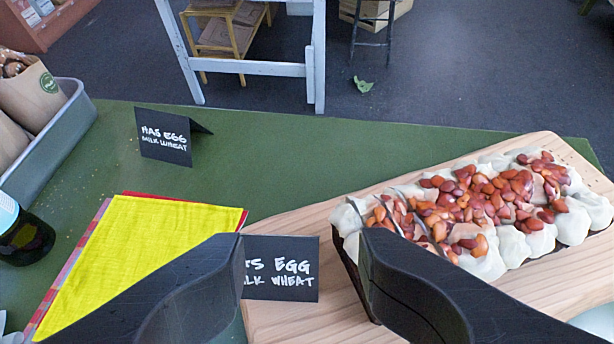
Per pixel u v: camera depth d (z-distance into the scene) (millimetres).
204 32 1999
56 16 2510
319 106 1853
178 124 484
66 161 534
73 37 2577
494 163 338
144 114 495
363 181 483
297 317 334
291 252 314
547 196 308
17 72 466
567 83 1971
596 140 1686
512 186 306
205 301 88
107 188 496
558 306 331
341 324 328
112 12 2809
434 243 287
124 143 554
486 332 64
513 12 2510
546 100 1887
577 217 294
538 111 1835
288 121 569
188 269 90
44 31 2453
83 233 450
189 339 87
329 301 343
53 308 383
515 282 346
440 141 524
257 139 545
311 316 334
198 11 1789
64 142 526
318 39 1521
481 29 2381
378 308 96
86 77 2233
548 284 343
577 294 336
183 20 1781
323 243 383
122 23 2680
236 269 100
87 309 380
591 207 302
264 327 330
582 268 351
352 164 503
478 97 1929
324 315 334
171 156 514
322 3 1384
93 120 584
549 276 348
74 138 545
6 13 2205
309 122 565
